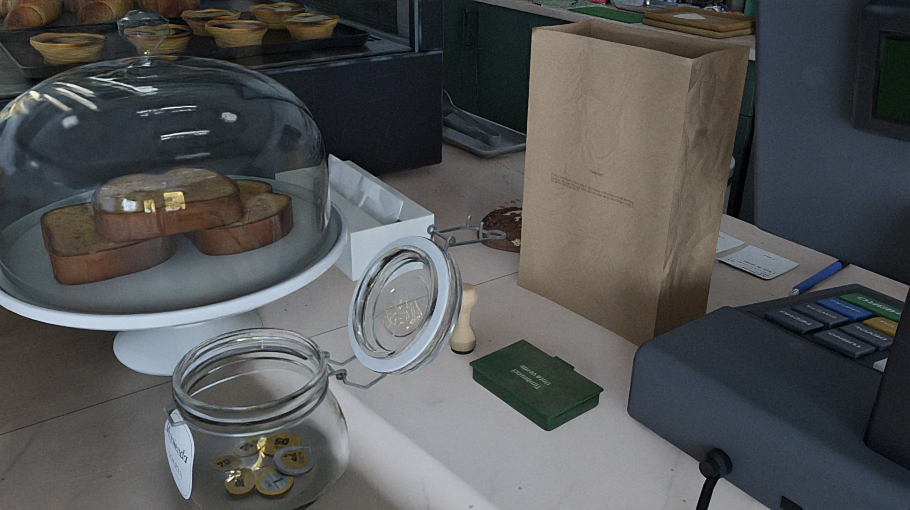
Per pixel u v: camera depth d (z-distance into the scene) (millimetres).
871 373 519
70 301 536
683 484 518
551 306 728
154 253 582
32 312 520
